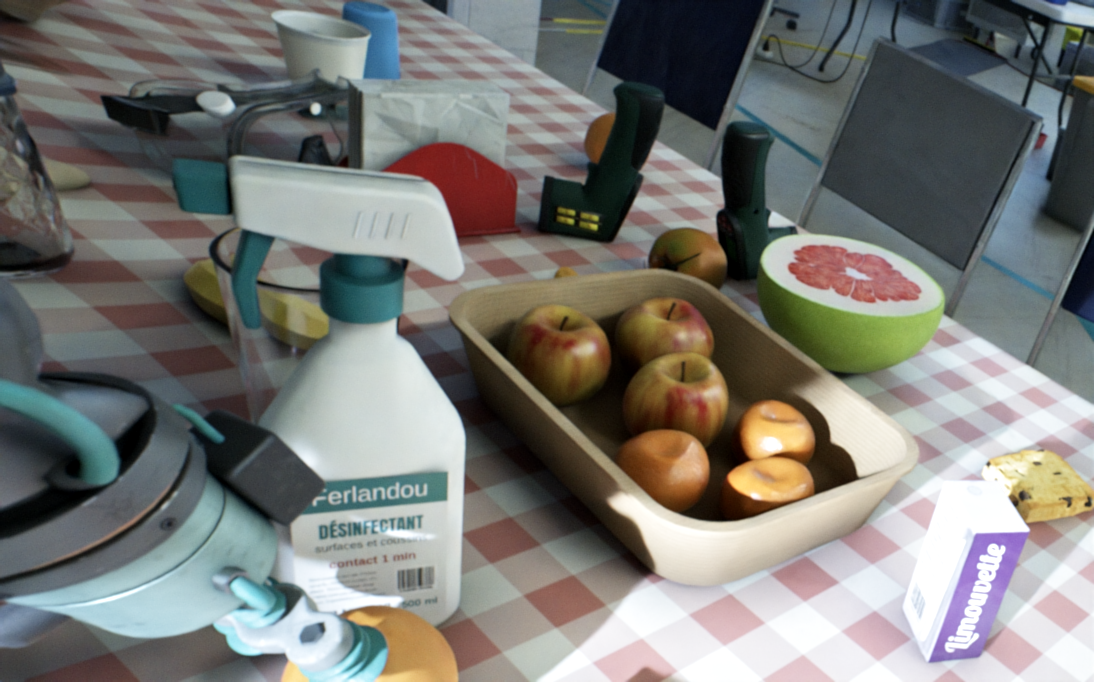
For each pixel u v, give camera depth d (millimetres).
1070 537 770
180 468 299
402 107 788
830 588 633
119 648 448
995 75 6585
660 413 655
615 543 608
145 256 706
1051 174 4643
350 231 390
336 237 388
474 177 859
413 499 455
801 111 4342
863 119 1711
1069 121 3990
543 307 687
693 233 871
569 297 739
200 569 318
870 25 6720
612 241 952
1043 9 4255
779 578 627
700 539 554
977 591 581
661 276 792
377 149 790
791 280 808
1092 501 801
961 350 1001
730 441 729
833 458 730
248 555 333
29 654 441
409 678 416
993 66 6838
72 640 448
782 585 622
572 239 941
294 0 1291
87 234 710
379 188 389
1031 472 798
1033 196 4358
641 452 610
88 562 289
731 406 770
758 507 618
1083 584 722
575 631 540
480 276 829
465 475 617
